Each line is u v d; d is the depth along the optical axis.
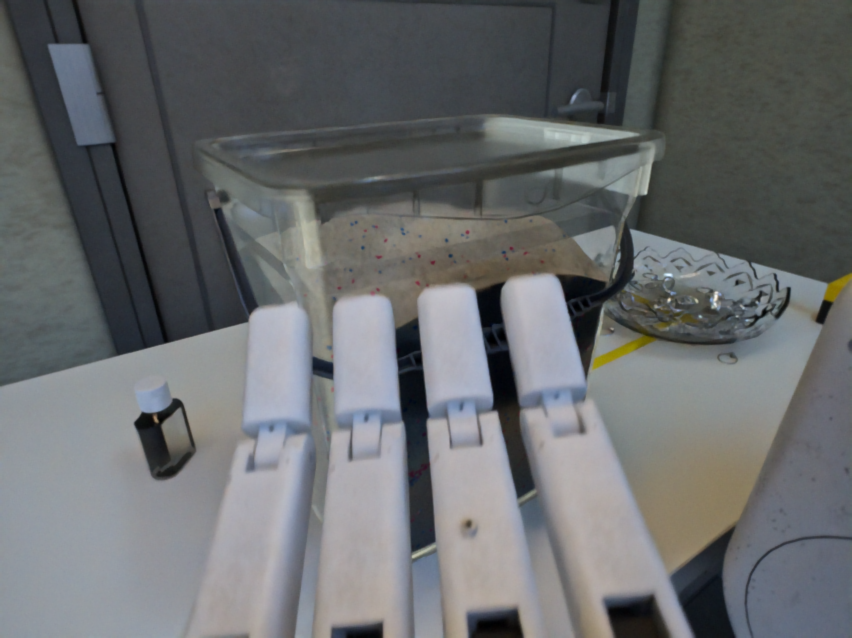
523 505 0.417
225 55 0.690
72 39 0.586
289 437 0.112
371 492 0.097
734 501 0.416
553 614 0.335
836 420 0.206
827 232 0.996
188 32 0.658
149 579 0.364
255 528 0.093
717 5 1.046
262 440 0.111
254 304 0.262
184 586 0.359
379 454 0.107
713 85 1.092
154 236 0.720
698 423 0.503
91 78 0.605
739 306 0.673
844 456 0.207
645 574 0.080
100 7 0.603
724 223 1.148
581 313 0.336
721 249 1.169
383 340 0.118
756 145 1.056
